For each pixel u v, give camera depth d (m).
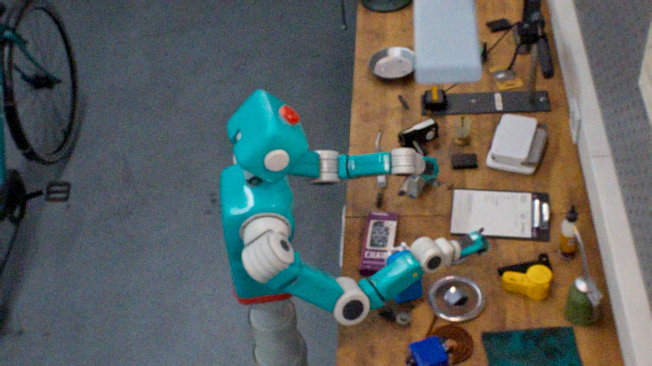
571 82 2.254
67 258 3.450
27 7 3.462
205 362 3.037
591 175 2.019
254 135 1.677
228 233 1.803
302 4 4.594
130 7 4.729
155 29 4.554
